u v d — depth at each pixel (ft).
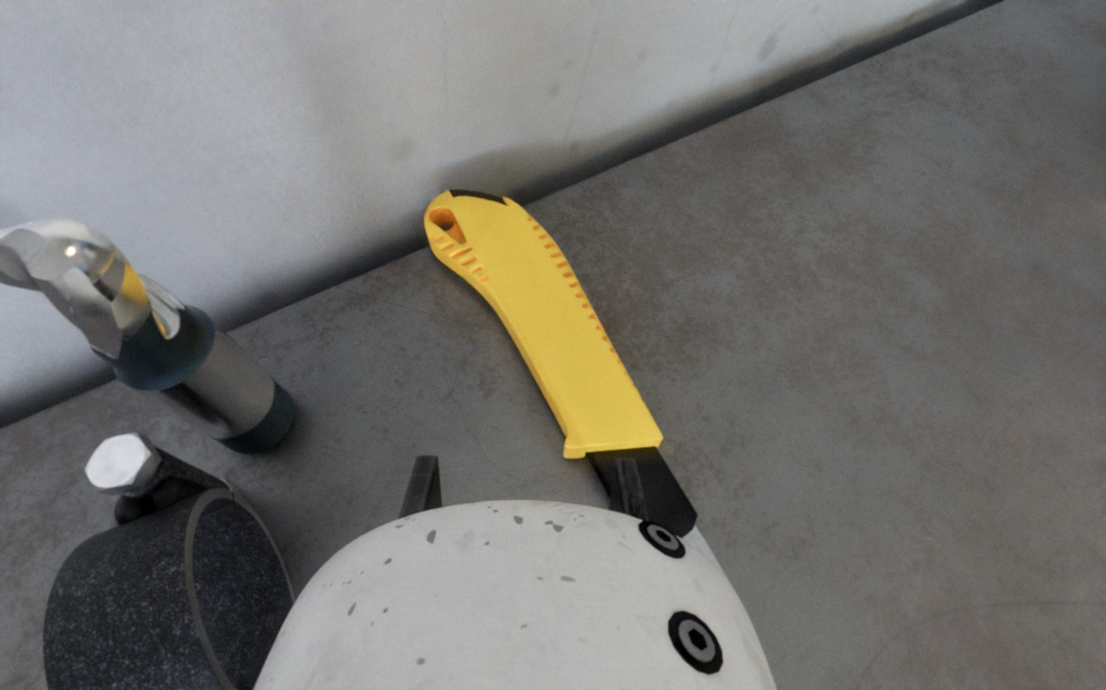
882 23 1.038
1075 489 0.596
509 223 0.704
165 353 0.436
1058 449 0.617
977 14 1.001
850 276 0.727
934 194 0.796
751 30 0.871
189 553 0.395
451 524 0.266
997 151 0.837
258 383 0.546
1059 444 0.620
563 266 0.678
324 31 0.555
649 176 0.810
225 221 0.664
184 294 0.717
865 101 0.889
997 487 0.597
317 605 0.250
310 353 0.670
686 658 0.218
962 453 0.614
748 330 0.688
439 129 0.718
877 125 0.863
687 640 0.225
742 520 0.579
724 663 0.228
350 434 0.622
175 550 0.391
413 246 0.865
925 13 1.086
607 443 0.567
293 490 0.592
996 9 1.009
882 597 0.545
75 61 0.473
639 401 0.589
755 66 0.946
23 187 0.527
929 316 0.698
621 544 0.261
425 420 0.630
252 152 0.615
